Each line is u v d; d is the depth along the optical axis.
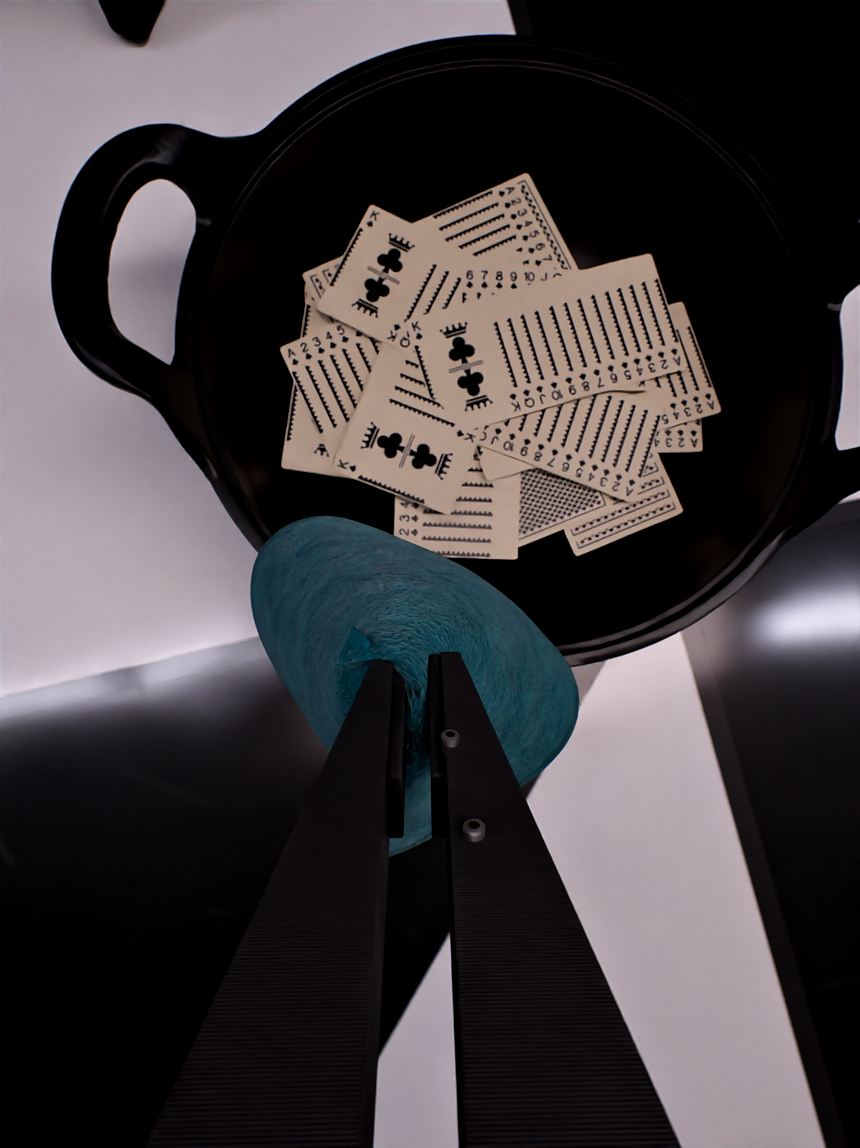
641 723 0.338
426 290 0.317
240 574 0.338
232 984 0.066
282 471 0.316
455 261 0.319
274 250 0.313
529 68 0.297
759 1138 0.316
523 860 0.080
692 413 0.327
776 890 0.331
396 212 0.341
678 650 0.343
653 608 0.281
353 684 0.128
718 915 0.328
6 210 0.356
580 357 0.316
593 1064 0.059
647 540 0.328
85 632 0.331
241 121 0.368
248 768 0.326
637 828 0.331
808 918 0.330
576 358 0.316
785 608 0.349
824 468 0.268
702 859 0.331
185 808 0.323
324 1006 0.064
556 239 0.331
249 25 0.376
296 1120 0.055
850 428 0.363
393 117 0.307
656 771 0.335
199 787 0.324
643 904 0.327
